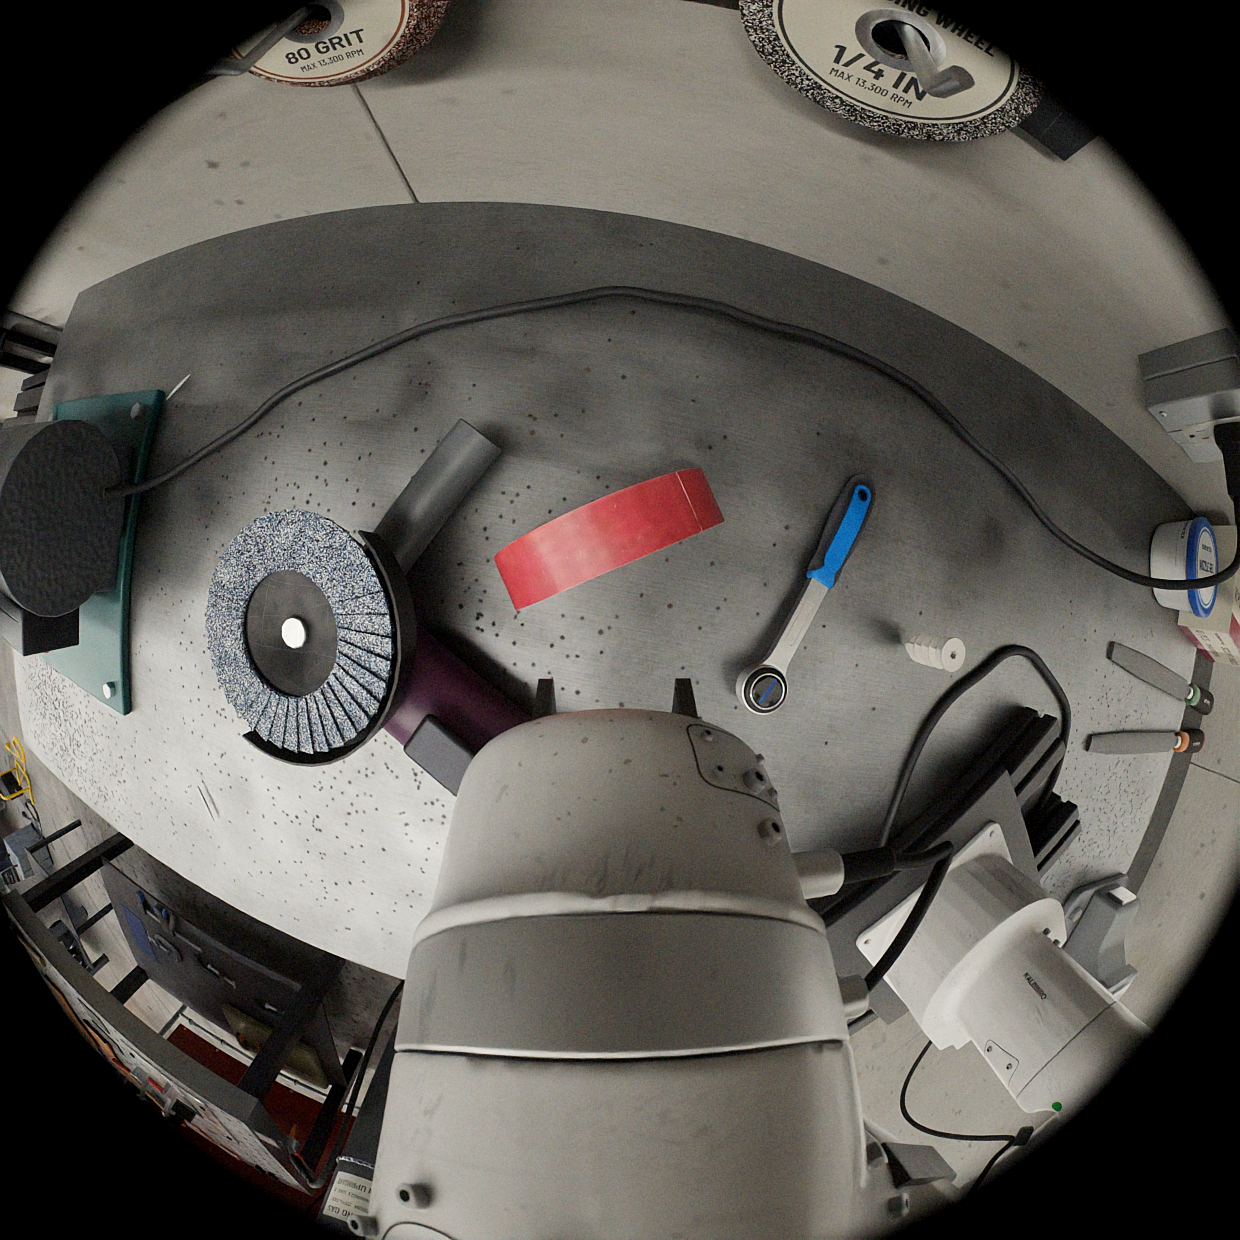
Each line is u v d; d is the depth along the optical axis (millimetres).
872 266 256
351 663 206
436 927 63
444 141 196
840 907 298
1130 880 342
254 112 122
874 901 267
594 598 293
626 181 234
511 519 288
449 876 82
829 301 278
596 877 73
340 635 205
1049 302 195
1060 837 277
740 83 133
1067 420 287
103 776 298
